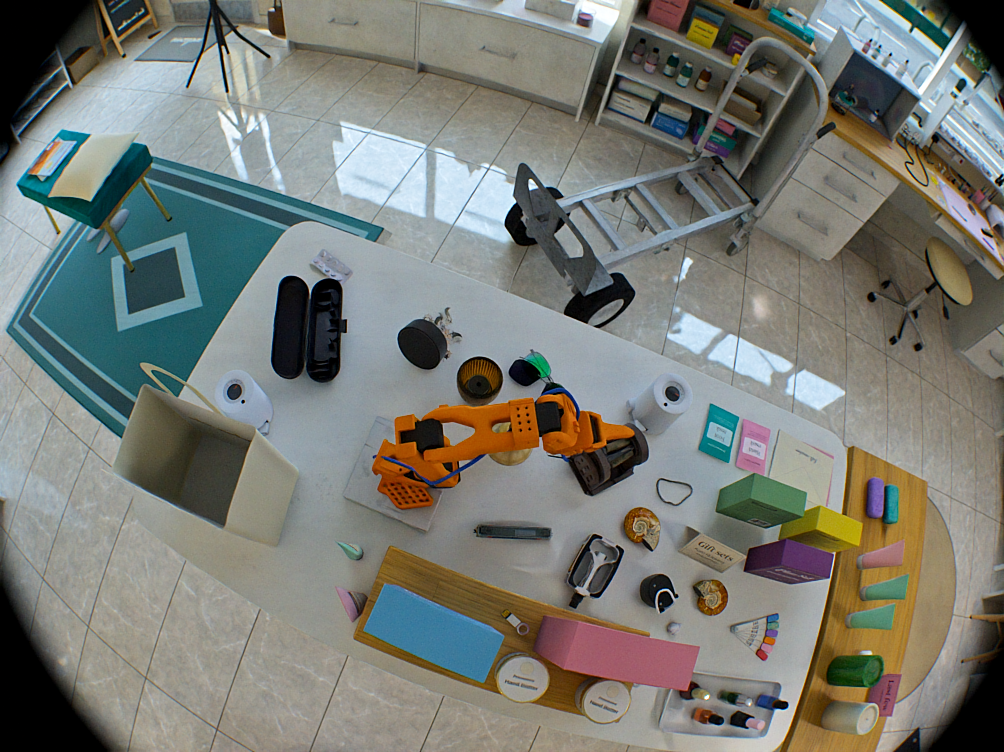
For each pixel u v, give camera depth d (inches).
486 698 25.99
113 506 50.72
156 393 23.52
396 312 36.11
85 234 67.11
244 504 22.38
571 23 77.29
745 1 60.44
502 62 85.85
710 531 32.43
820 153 66.43
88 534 47.94
